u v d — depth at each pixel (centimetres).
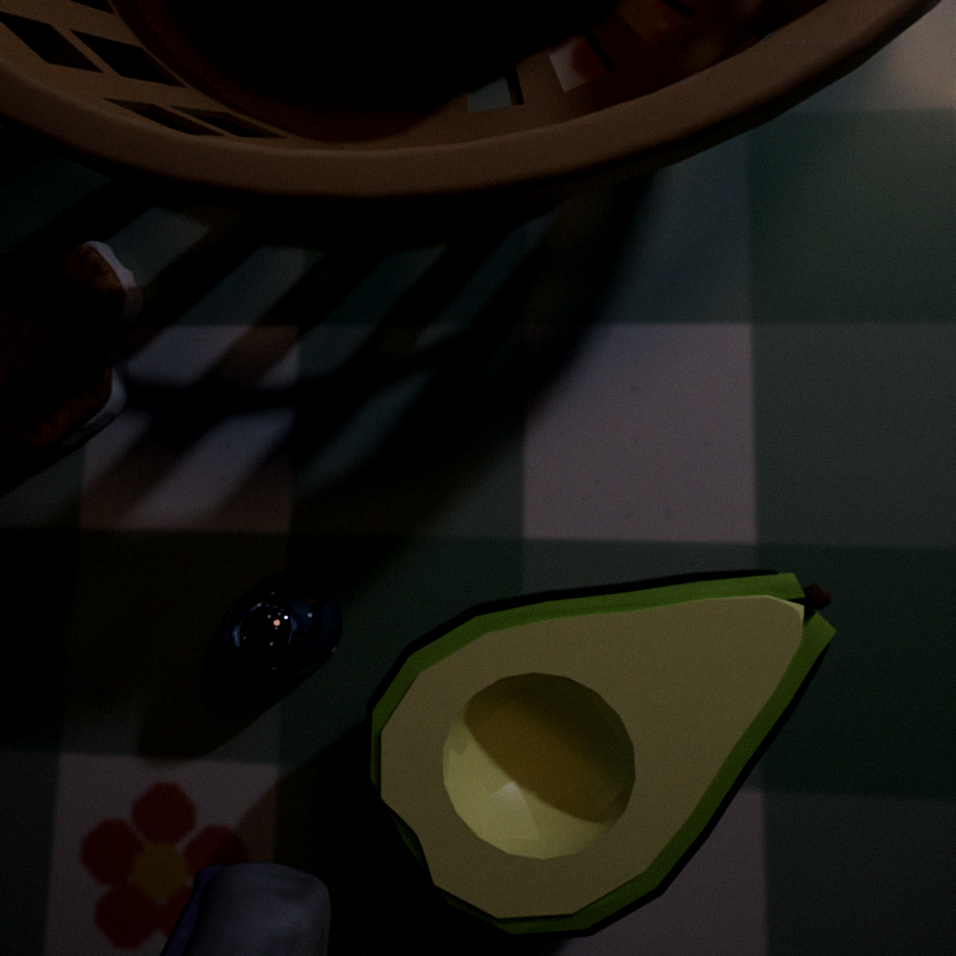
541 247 25.0
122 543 25.1
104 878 23.8
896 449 23.1
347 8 24.3
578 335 24.5
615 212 24.9
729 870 22.1
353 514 24.5
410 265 25.3
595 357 24.3
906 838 21.8
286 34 26.6
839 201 24.2
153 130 17.5
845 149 24.4
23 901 24.0
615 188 25.0
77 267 25.2
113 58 27.4
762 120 17.0
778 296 24.0
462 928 22.6
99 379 24.6
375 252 25.5
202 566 24.7
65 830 24.1
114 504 25.3
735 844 22.2
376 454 24.6
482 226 25.2
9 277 25.3
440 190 16.6
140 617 24.7
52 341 24.9
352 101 26.0
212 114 24.2
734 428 23.6
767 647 19.5
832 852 21.9
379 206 16.9
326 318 25.4
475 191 16.6
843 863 21.8
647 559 23.4
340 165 16.9
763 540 23.2
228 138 21.1
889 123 24.4
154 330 25.9
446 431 24.5
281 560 24.5
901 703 22.2
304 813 23.5
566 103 25.2
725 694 19.4
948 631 22.3
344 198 16.8
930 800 21.8
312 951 8.1
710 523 23.4
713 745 19.3
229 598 24.5
